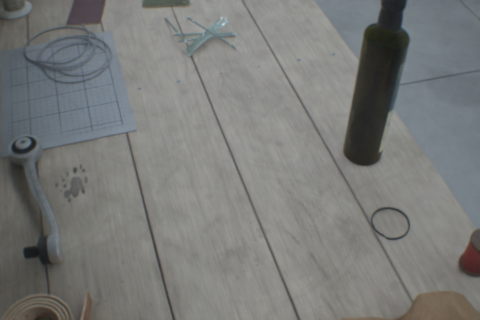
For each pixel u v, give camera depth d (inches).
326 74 41.74
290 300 29.56
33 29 45.56
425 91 93.74
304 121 38.30
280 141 37.00
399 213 33.13
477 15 110.31
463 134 86.93
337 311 28.83
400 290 29.65
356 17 108.37
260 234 32.06
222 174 35.05
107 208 33.17
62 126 37.67
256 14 47.02
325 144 36.97
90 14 46.75
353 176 35.05
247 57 42.99
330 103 39.57
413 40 103.63
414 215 33.04
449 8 111.68
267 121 38.26
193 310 28.83
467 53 101.37
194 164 35.59
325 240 31.81
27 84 40.64
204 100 39.64
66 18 46.60
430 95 93.07
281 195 33.97
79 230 32.08
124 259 30.83
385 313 28.74
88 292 28.41
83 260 30.73
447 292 25.77
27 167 34.28
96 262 30.66
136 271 30.33
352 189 34.35
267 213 33.06
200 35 44.89
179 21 46.22
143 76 41.39
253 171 35.23
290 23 46.18
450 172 81.53
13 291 29.33
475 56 100.82
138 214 32.91
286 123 38.15
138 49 43.62
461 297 26.18
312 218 32.84
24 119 38.12
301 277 30.19
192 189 34.23
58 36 44.84
